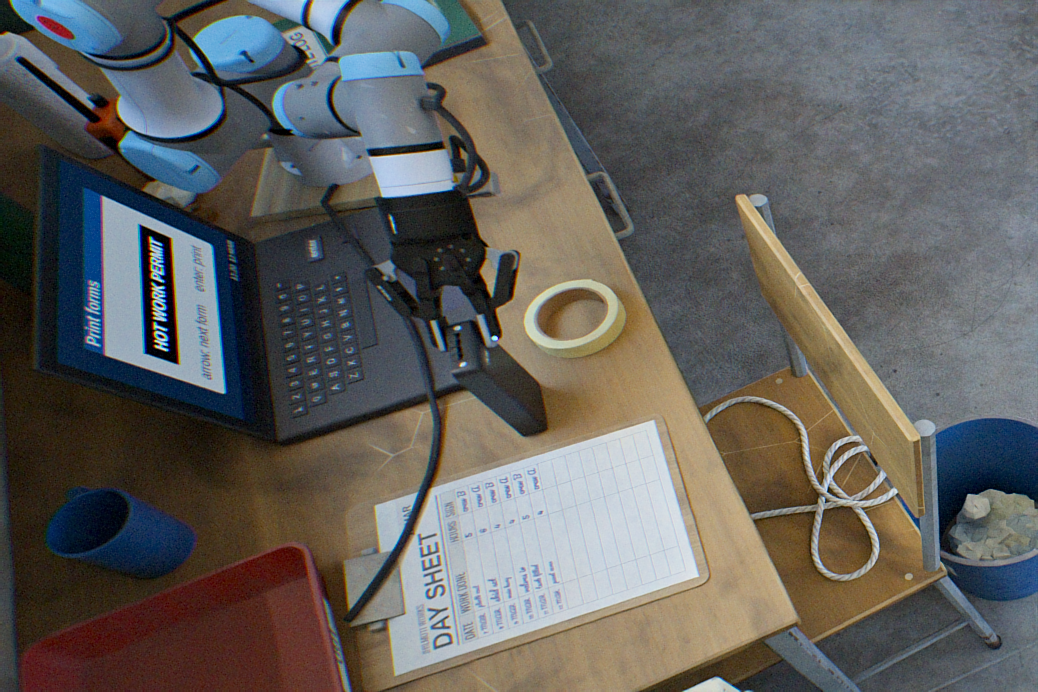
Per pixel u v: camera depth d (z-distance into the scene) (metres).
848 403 1.207
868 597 1.352
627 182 2.341
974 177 2.303
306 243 1.290
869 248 2.213
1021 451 1.733
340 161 1.319
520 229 1.314
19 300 1.290
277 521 1.117
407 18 1.046
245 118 1.189
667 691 1.301
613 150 2.394
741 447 1.475
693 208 2.292
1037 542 1.755
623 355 1.208
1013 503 1.785
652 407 1.170
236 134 1.182
